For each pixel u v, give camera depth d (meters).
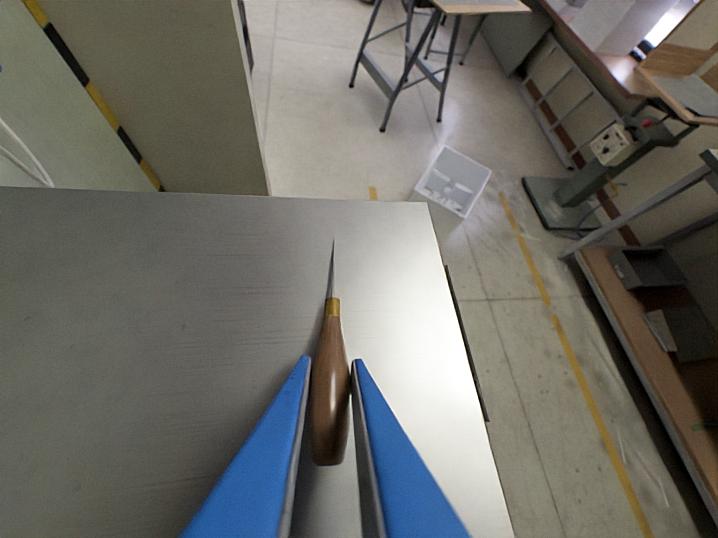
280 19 2.605
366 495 0.069
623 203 1.934
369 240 0.173
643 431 1.311
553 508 1.104
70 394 0.113
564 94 2.370
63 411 0.110
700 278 1.558
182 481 0.106
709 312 1.524
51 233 0.143
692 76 1.322
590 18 1.911
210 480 0.107
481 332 1.417
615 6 1.761
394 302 0.156
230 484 0.060
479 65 2.825
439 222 1.534
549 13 2.211
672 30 1.666
